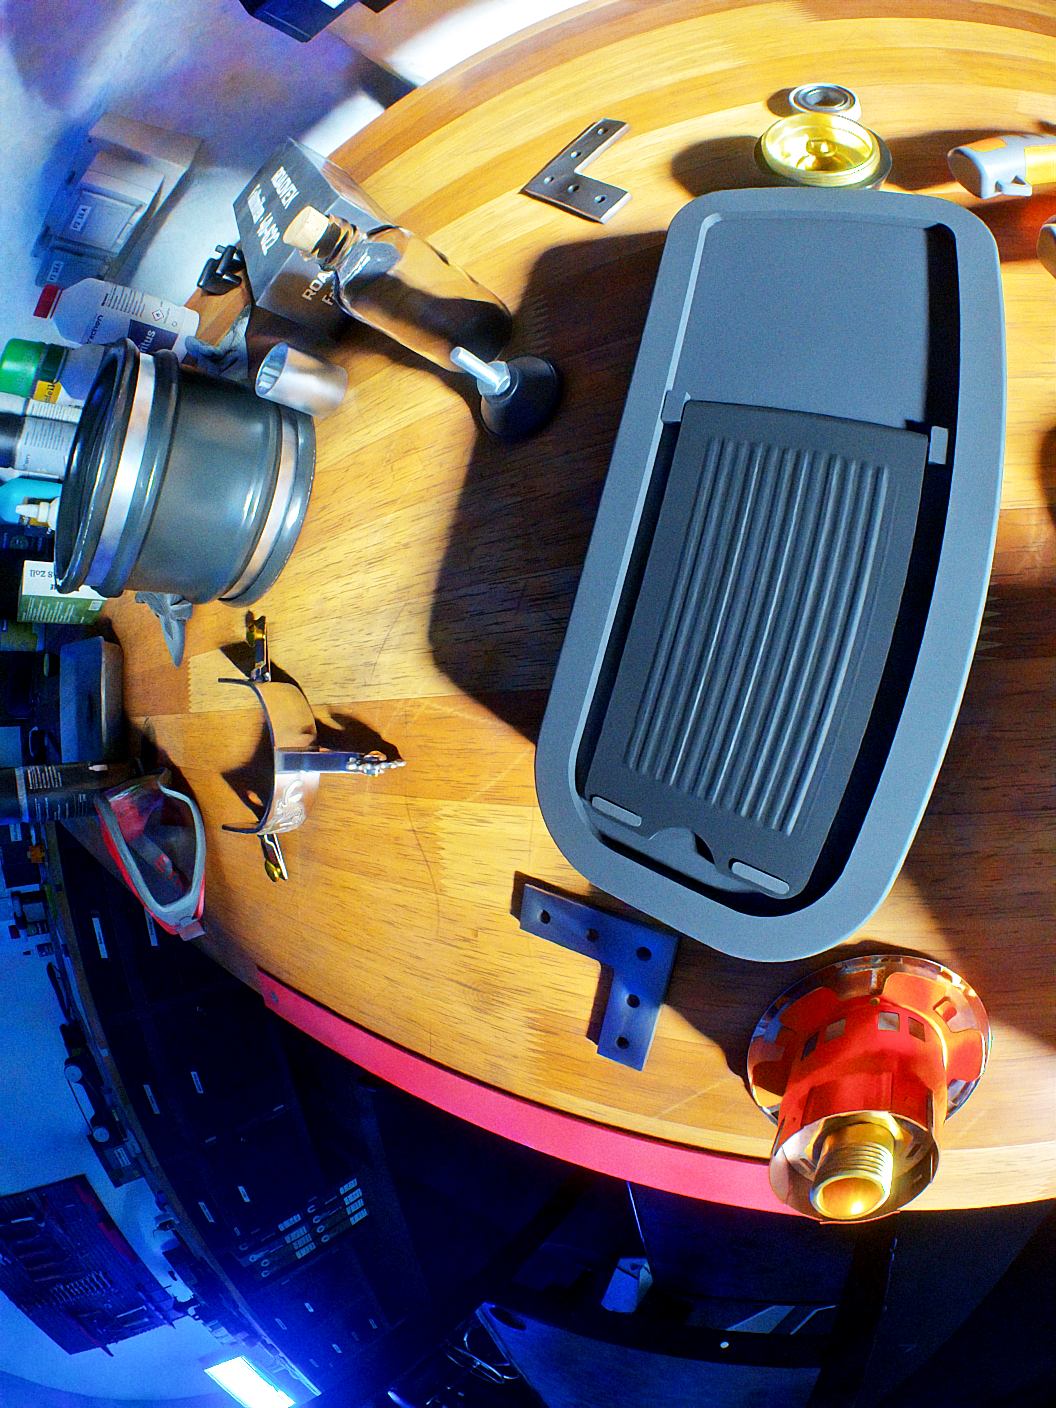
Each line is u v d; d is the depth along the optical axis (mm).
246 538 255
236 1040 1438
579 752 135
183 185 344
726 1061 156
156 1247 1244
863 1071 101
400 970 241
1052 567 103
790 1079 123
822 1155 92
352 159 287
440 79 238
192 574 256
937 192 101
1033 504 105
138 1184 1346
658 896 117
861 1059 105
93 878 1152
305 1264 1336
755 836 106
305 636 276
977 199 92
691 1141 160
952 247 73
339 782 261
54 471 450
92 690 574
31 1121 1064
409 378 235
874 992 127
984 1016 107
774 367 104
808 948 96
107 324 340
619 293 174
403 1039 244
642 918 175
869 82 98
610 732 127
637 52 155
